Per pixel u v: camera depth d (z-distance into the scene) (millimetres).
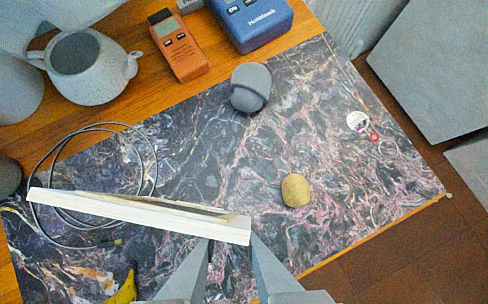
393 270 1138
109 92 388
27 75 406
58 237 374
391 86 1290
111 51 375
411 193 361
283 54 432
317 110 402
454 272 1120
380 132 387
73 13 224
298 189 325
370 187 366
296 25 447
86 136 415
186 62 409
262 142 394
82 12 229
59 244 367
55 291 355
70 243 371
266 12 403
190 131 406
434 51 988
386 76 1289
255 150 391
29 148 416
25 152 414
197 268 107
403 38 1090
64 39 391
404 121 1316
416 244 1160
